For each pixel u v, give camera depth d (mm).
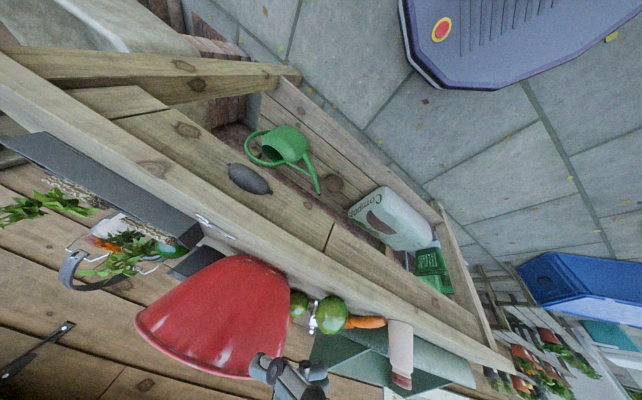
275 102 658
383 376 636
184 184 182
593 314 899
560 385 1111
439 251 1124
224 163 261
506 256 1179
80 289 298
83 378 327
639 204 645
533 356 1093
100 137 155
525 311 1006
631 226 720
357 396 630
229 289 219
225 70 382
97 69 202
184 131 247
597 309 851
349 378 654
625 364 1260
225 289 217
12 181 403
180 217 235
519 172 727
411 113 707
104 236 267
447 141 741
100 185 193
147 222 210
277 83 596
